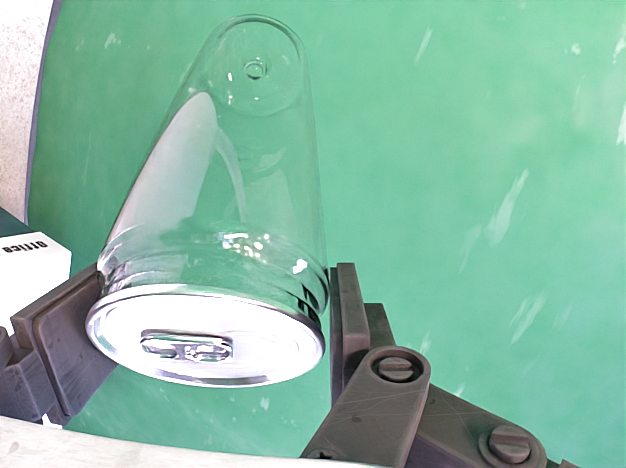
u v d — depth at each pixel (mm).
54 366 72
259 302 68
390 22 255
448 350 287
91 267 96
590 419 255
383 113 268
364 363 59
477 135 249
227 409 375
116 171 368
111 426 468
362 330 65
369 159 276
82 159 384
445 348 288
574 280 243
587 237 234
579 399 256
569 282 245
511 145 243
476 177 253
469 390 286
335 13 267
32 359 67
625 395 242
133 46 332
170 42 319
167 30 319
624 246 225
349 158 282
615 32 200
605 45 205
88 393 83
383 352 62
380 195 280
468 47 241
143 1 322
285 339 86
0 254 222
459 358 285
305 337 85
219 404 378
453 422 51
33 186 424
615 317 236
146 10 323
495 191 251
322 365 327
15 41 331
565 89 224
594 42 208
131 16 330
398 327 298
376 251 291
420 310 289
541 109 233
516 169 244
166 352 91
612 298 235
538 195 241
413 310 291
